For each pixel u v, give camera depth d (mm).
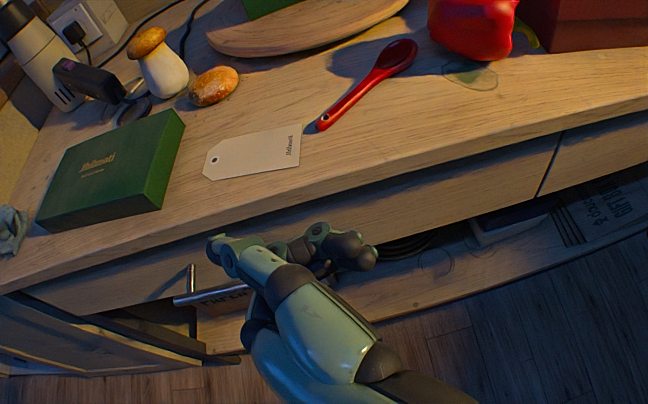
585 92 238
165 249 319
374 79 287
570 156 305
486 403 742
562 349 752
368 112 279
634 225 671
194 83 345
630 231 667
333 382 88
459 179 306
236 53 352
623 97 226
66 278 334
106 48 571
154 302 752
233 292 324
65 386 1025
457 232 796
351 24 316
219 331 807
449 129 250
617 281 788
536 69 264
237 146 295
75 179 301
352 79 307
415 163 257
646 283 753
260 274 115
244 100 331
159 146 287
